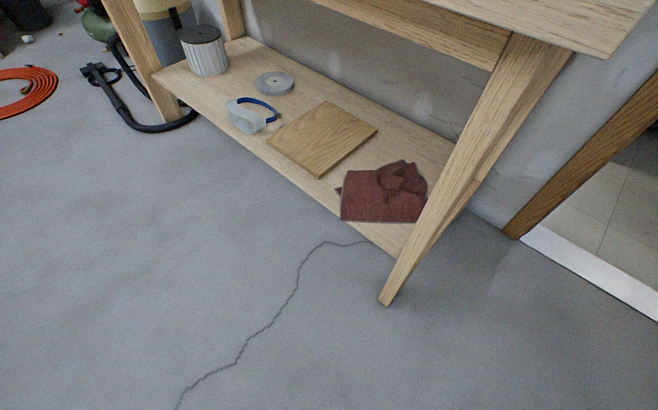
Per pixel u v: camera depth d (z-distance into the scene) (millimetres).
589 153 746
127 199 1128
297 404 758
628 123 661
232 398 762
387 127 1036
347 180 860
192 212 1101
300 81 1193
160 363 804
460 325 885
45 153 1261
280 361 815
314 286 944
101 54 1753
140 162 1244
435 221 522
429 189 872
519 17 220
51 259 975
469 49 319
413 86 982
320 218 1100
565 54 603
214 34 1128
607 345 862
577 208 1160
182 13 1335
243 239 1039
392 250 749
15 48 1768
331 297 925
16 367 790
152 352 820
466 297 936
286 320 880
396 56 959
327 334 860
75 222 1062
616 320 906
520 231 1025
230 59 1280
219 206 1120
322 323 877
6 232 1030
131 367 797
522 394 784
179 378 785
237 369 801
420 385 790
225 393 768
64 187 1155
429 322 887
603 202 1182
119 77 1607
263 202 1137
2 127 1351
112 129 1362
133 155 1267
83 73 1579
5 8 1786
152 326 860
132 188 1161
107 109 1448
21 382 770
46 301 894
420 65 922
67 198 1124
